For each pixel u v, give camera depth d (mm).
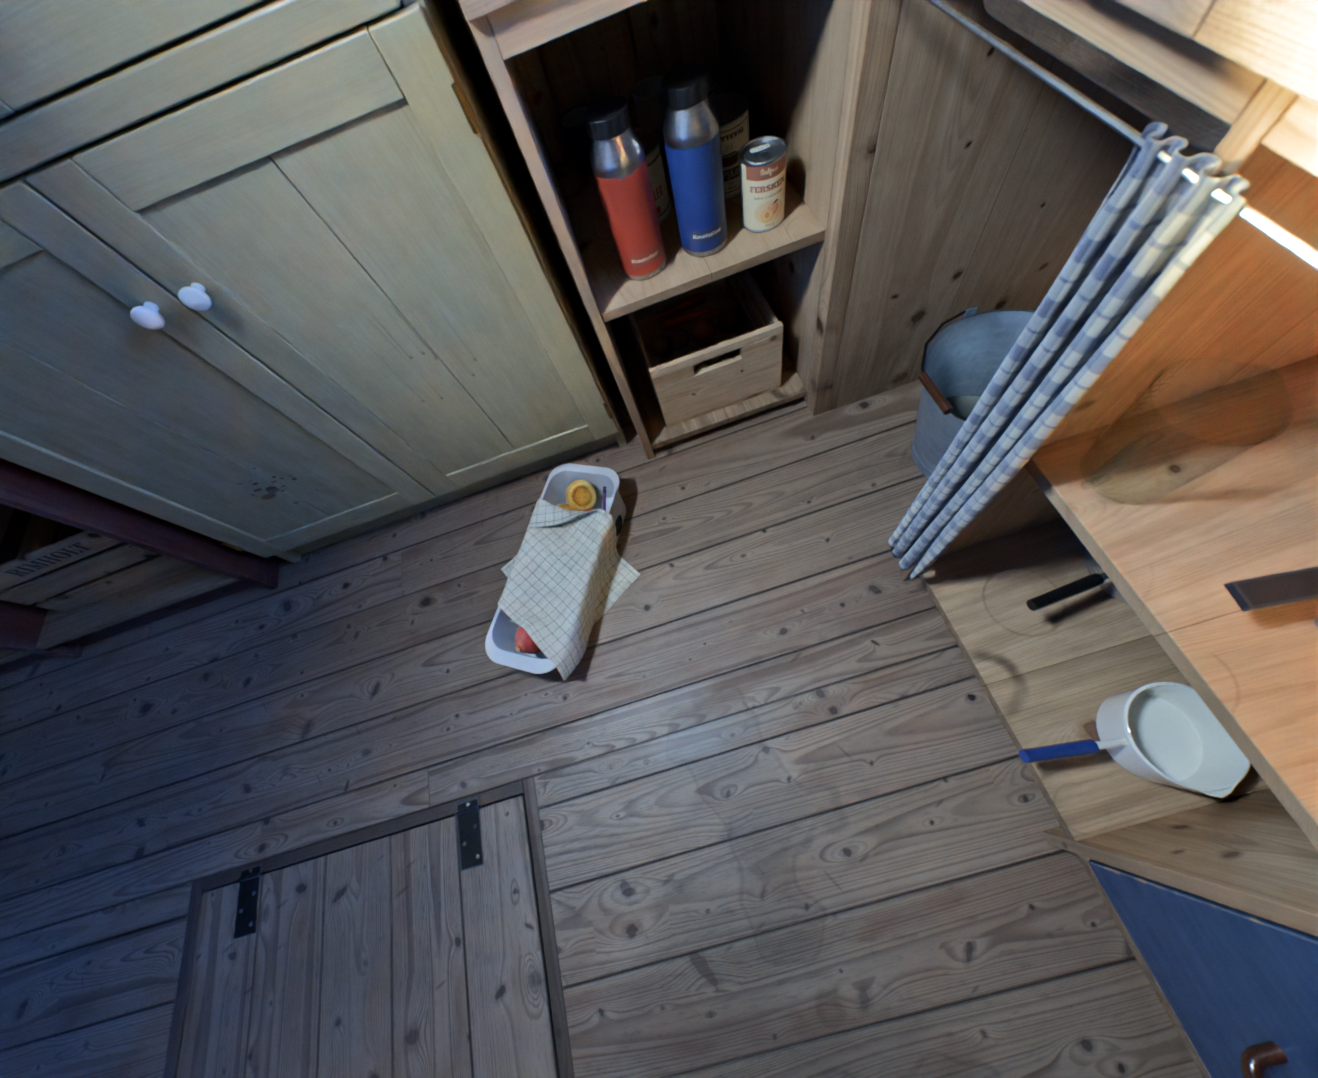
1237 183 275
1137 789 710
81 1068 937
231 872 1033
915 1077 706
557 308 857
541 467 1302
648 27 925
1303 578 420
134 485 959
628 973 824
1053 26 450
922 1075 705
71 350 716
